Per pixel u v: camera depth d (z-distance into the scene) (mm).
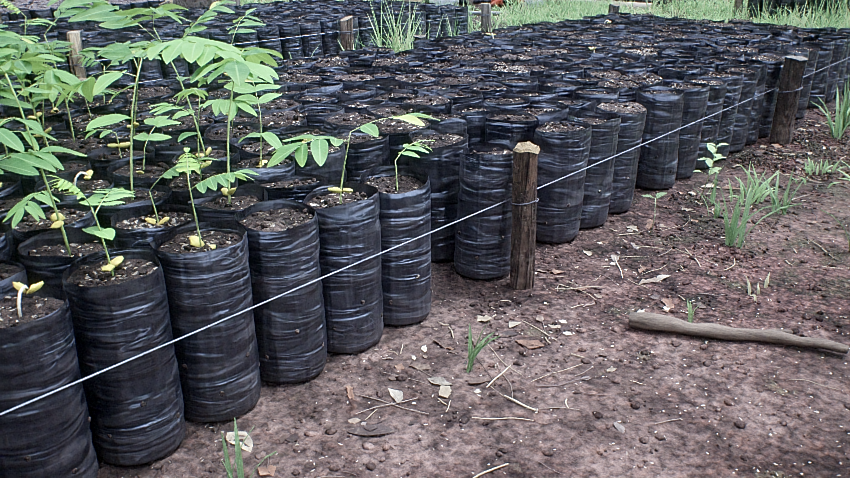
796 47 2051
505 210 1049
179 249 742
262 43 2521
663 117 1420
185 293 715
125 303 649
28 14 3227
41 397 589
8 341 571
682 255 1172
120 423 684
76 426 638
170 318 741
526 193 1008
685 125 1488
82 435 648
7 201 874
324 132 1201
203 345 735
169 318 704
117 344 658
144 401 686
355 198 890
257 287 793
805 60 1722
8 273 684
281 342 812
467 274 1091
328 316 878
